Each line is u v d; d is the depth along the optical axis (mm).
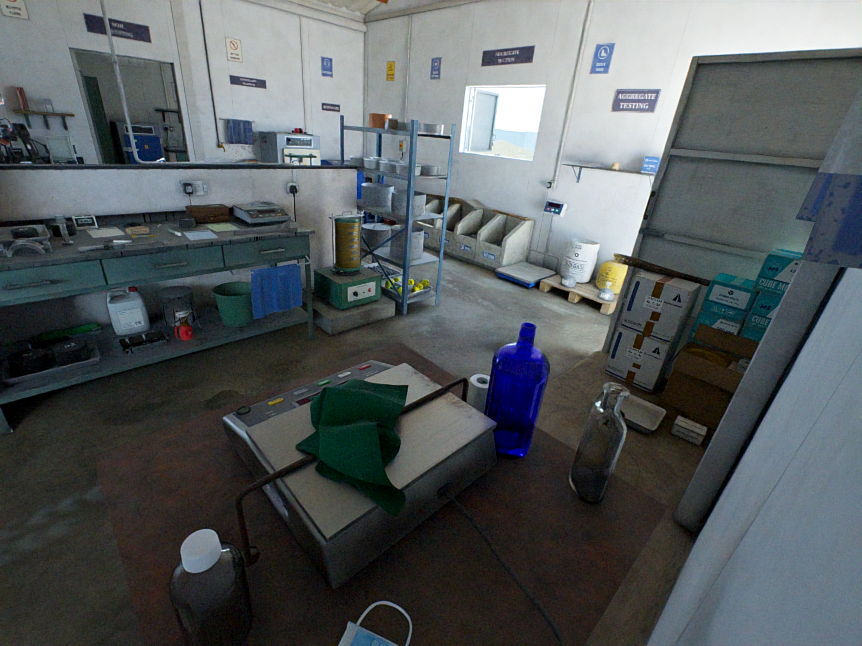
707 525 1360
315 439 519
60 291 1939
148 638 396
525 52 4574
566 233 4759
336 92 6425
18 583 1393
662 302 2397
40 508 1654
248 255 2505
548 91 4499
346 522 418
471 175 5558
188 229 2507
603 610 453
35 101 4244
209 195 2815
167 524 506
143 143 6920
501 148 14583
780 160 2145
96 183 2378
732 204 2368
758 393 1383
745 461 1140
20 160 4119
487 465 586
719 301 2244
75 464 1867
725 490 1386
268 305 2670
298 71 5921
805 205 587
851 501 199
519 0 4483
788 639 187
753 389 1391
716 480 1551
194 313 2790
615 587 477
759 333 2149
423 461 503
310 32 5842
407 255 3373
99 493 1738
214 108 5348
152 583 442
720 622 353
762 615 245
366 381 646
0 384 2037
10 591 1369
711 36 3388
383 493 453
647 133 3902
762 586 279
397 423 564
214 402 2341
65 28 4203
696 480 1606
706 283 2365
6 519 1600
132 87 7043
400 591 454
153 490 550
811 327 1250
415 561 487
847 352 427
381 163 3334
